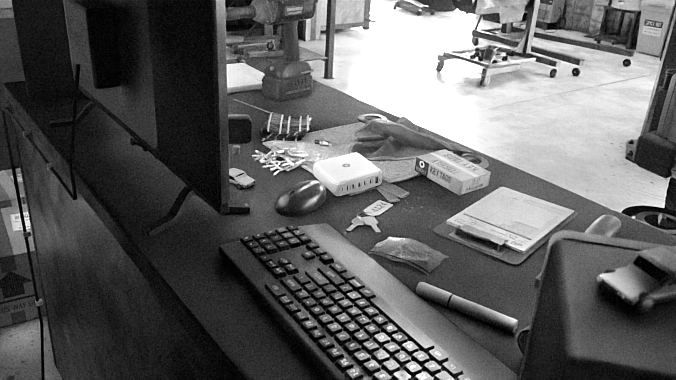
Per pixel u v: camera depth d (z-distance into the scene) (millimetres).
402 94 5546
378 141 1336
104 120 1409
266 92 1609
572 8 8817
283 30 1557
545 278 476
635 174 4108
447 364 686
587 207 1120
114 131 1350
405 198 1117
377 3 10327
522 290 867
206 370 795
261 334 753
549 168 4131
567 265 433
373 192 1133
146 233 942
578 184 3913
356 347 704
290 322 749
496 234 995
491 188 1175
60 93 1522
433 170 1177
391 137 1314
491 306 829
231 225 995
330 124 1462
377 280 849
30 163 1581
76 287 1424
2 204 2855
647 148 2725
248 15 1461
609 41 7659
